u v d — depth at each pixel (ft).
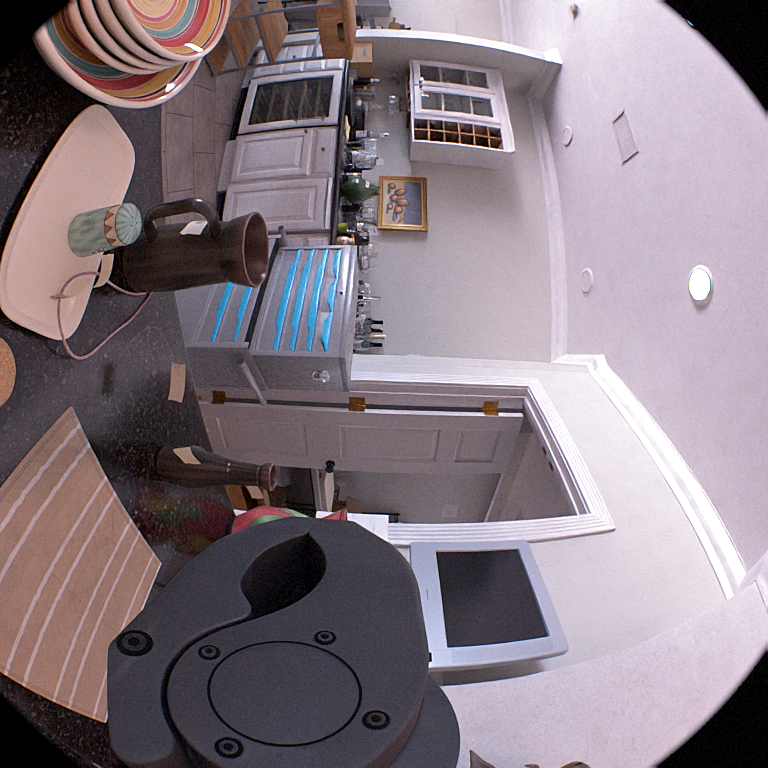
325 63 6.835
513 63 6.936
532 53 6.389
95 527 0.981
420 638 0.200
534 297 8.889
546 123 8.159
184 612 0.201
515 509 11.604
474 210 8.787
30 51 0.296
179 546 1.596
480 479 12.727
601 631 2.460
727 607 1.697
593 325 7.271
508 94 8.386
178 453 1.276
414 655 0.183
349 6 4.265
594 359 6.953
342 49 5.237
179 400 1.312
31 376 0.731
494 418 6.500
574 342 8.246
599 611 2.668
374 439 6.885
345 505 11.854
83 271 0.903
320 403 7.705
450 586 2.765
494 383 6.415
